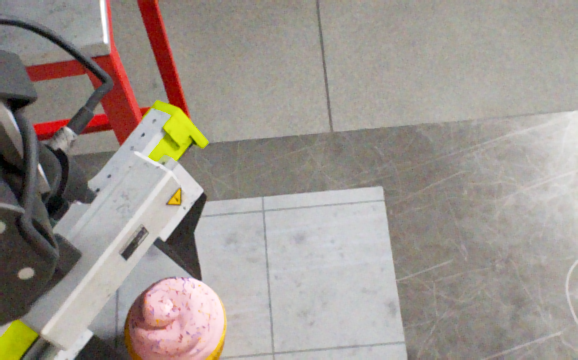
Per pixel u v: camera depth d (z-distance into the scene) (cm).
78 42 67.8
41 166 42.6
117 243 38.7
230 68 173.2
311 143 62.1
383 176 60.7
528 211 59.1
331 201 59.8
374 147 61.8
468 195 59.8
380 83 170.1
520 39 173.2
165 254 54.0
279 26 177.3
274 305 56.7
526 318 55.8
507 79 169.2
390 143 61.9
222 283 57.5
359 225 58.9
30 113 170.4
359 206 59.6
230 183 61.0
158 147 48.9
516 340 55.2
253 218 59.5
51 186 42.9
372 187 60.2
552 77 168.9
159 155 49.1
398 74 170.9
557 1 176.7
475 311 56.1
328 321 56.1
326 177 60.9
